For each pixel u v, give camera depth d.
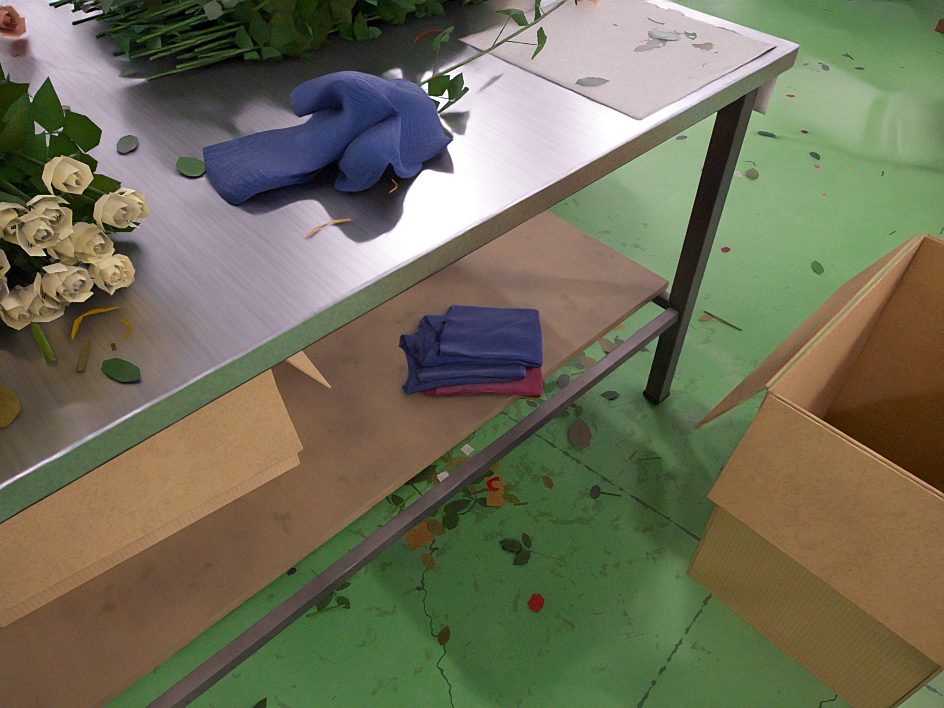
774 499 0.943
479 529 1.377
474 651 1.214
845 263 1.948
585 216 2.106
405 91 0.800
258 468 0.969
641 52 1.023
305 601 0.987
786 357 1.025
